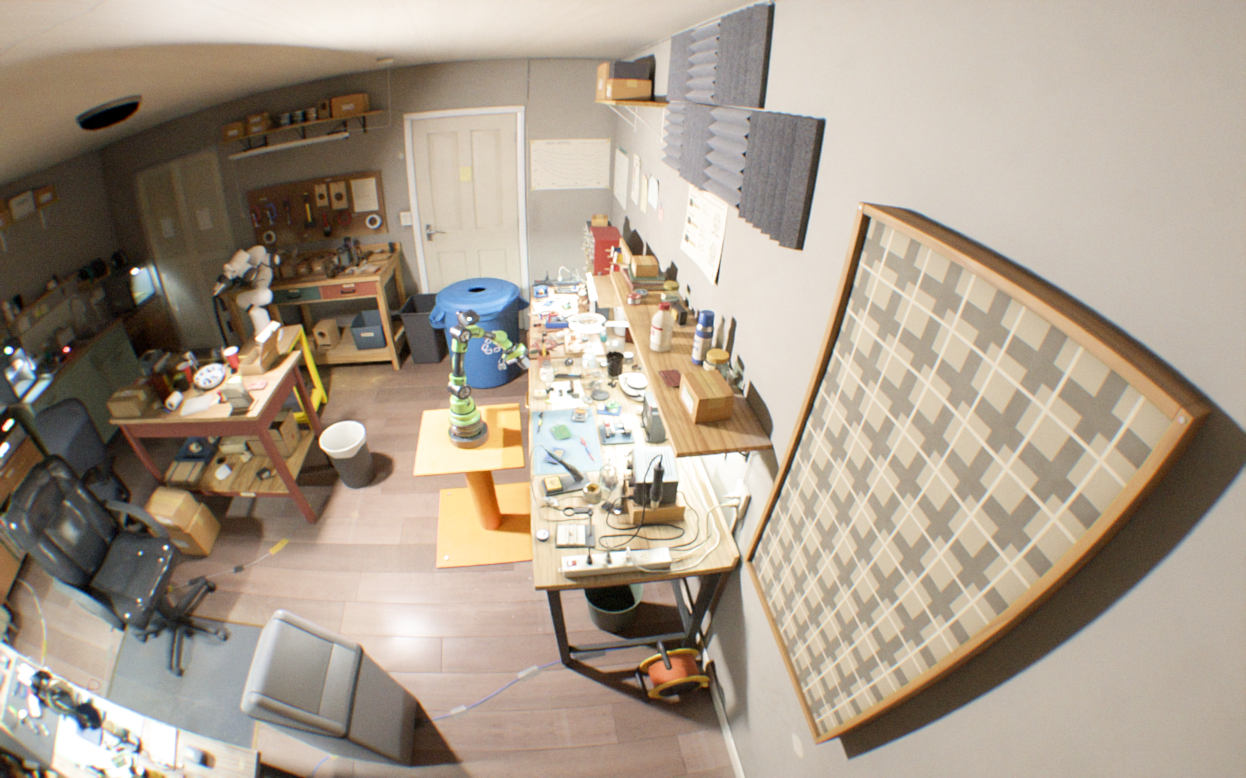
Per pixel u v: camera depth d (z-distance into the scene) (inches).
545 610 80.33
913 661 22.09
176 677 50.25
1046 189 15.68
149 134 92.91
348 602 75.43
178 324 138.21
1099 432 12.74
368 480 101.46
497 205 141.53
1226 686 5.33
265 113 101.89
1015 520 16.54
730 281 55.81
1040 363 15.51
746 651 54.31
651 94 86.28
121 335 101.33
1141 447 10.89
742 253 51.57
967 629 18.51
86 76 18.87
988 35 15.72
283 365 83.93
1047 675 14.69
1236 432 7.95
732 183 48.32
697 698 66.96
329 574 79.86
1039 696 14.70
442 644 71.68
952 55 18.59
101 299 103.71
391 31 52.09
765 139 39.12
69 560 39.52
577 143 133.98
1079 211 14.22
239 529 84.11
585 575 54.30
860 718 25.46
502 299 124.47
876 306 26.31
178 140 98.83
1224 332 8.42
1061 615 14.95
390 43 63.20
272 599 71.83
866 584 27.27
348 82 107.32
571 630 77.23
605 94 88.84
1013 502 16.72
